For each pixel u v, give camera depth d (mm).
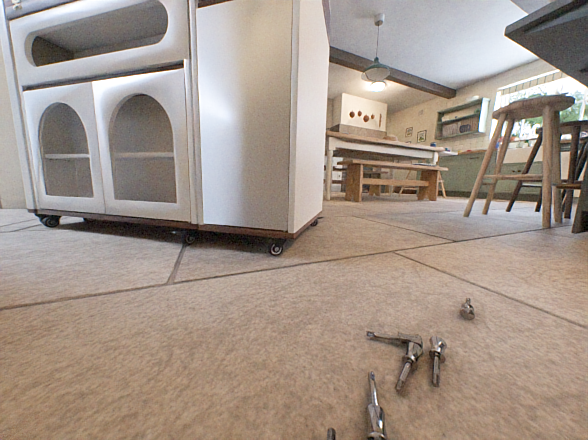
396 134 6165
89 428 144
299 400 167
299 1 401
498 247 623
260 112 450
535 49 1000
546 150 1008
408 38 3077
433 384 179
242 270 410
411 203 2225
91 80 582
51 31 605
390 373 193
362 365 201
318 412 158
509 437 146
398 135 6101
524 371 200
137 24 607
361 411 160
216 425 148
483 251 579
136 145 695
